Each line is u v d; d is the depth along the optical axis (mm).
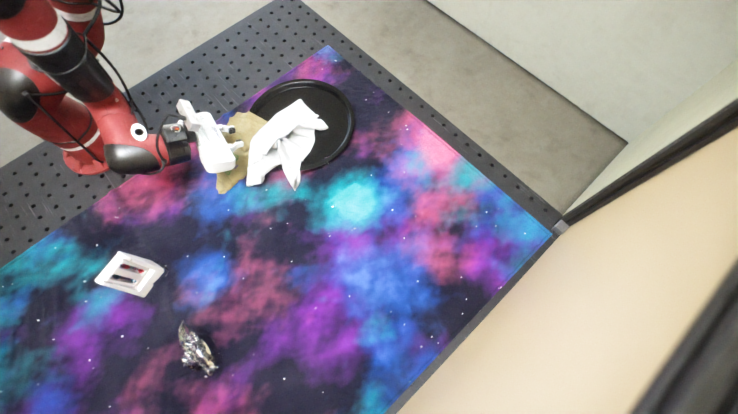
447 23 2515
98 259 943
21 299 905
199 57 1211
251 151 1013
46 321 883
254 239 958
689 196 440
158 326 875
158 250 941
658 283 331
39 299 904
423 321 871
